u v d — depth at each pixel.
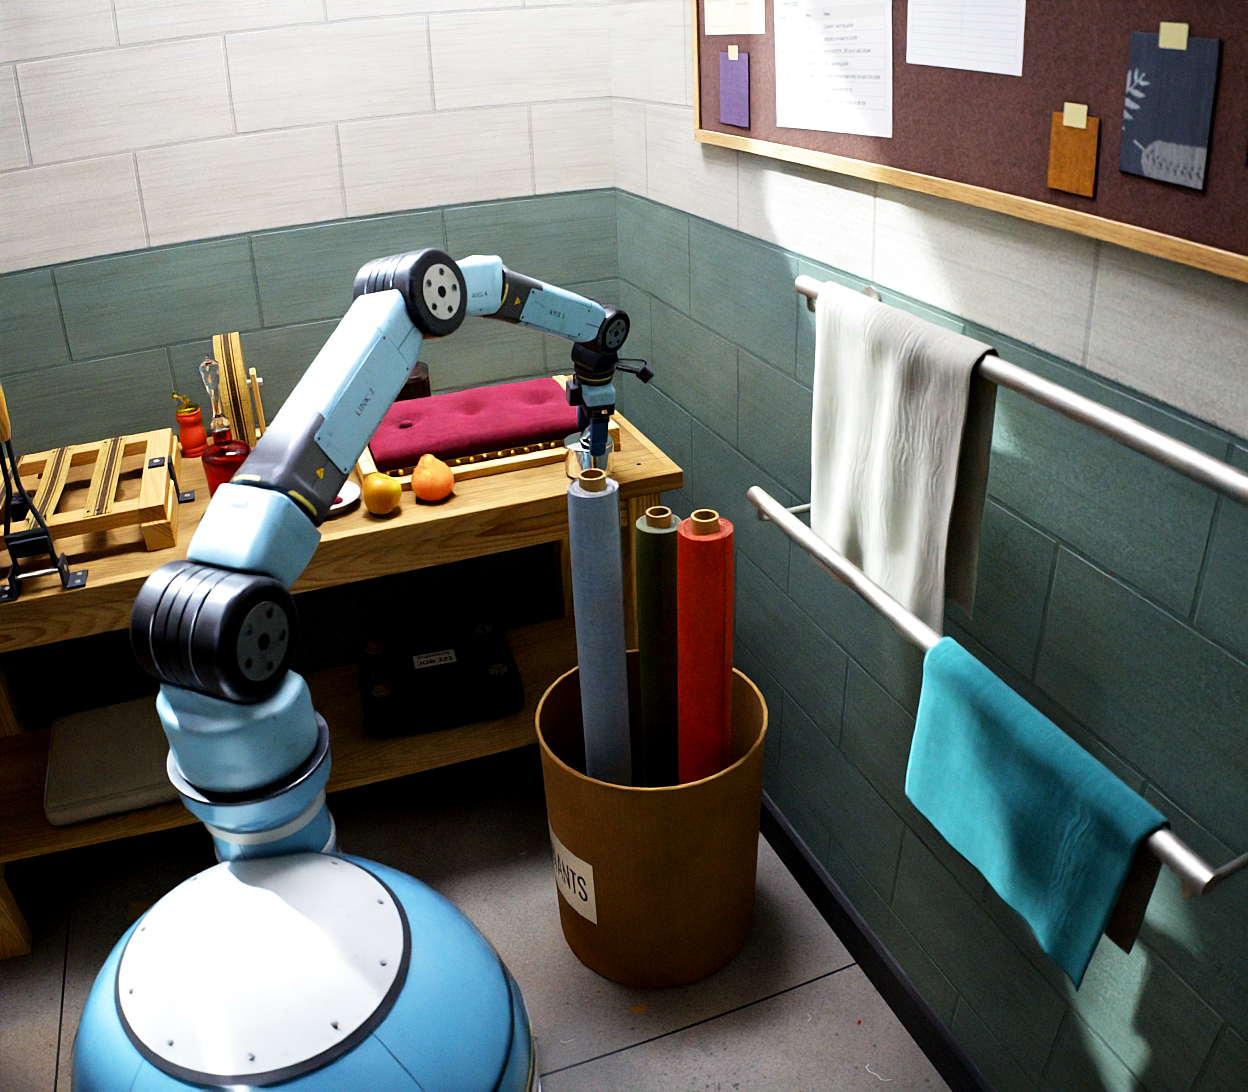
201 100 1.845
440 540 1.767
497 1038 0.993
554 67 2.071
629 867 1.601
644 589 1.652
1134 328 0.951
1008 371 0.991
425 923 1.038
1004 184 1.074
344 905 0.999
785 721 1.915
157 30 1.761
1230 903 0.932
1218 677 0.919
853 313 1.223
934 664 1.069
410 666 2.138
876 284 1.369
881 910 1.671
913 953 1.587
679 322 2.038
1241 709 0.896
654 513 1.641
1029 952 1.281
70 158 1.793
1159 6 0.816
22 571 1.577
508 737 2.076
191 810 1.045
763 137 1.555
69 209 1.829
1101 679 1.085
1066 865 0.903
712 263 1.842
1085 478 1.060
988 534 1.241
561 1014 1.692
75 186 1.817
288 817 1.077
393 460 1.806
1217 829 0.941
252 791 1.032
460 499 1.767
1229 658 0.903
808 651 1.773
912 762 1.149
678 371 2.092
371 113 1.976
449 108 2.029
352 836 2.115
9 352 1.887
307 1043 0.863
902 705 1.506
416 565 1.769
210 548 1.027
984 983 1.396
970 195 1.124
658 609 1.657
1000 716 0.974
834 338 1.275
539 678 2.263
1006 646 1.243
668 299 2.068
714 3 1.604
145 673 2.263
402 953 0.974
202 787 1.025
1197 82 0.798
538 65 2.057
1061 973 1.218
